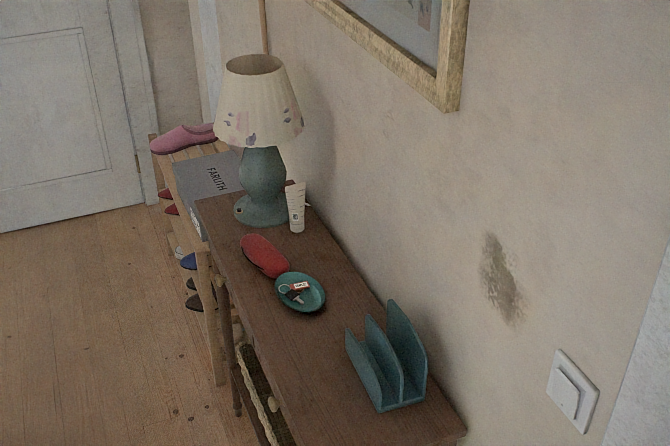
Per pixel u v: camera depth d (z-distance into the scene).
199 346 2.495
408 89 1.170
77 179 3.062
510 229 0.973
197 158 2.289
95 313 2.643
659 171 0.692
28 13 2.636
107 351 2.478
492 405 1.140
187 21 2.883
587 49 0.749
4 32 2.639
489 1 0.897
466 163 1.046
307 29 1.571
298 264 1.579
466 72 0.989
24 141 2.890
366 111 1.360
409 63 1.096
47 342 2.516
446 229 1.155
